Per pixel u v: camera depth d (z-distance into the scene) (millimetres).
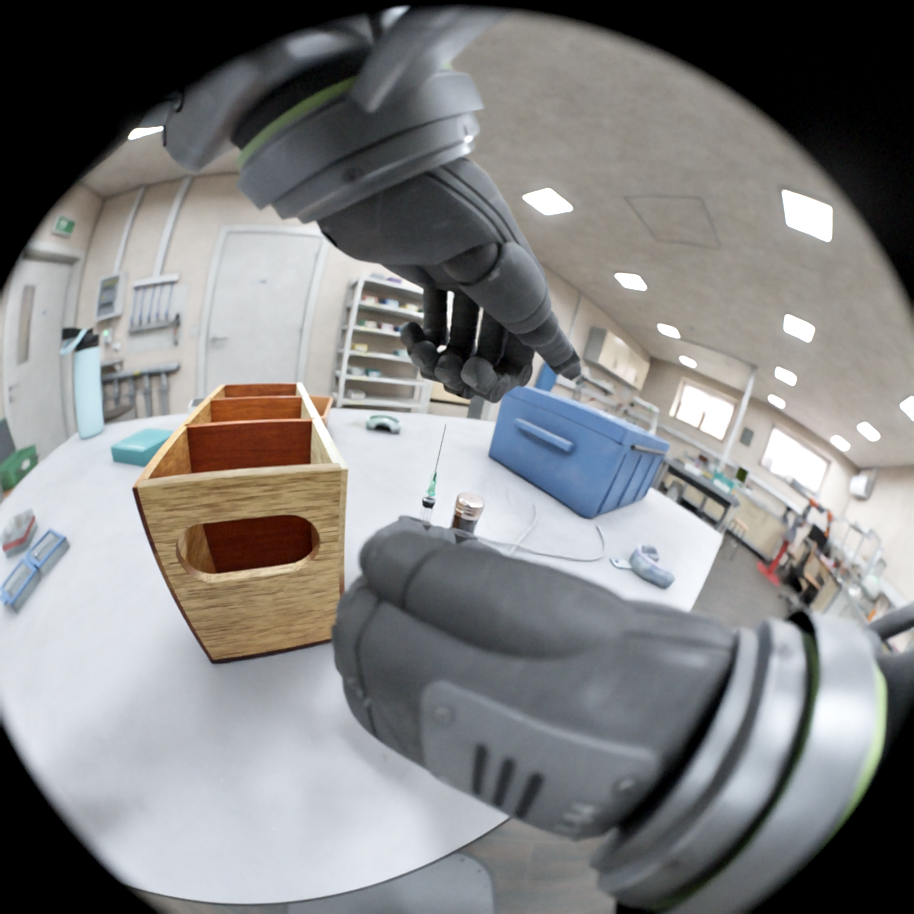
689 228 897
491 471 525
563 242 2030
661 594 299
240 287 1529
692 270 1387
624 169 674
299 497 109
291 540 200
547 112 410
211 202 829
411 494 376
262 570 119
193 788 52
